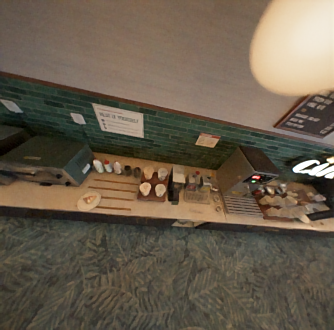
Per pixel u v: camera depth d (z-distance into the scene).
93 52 0.583
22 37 0.548
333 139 0.977
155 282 1.188
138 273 1.208
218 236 1.640
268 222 1.028
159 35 0.530
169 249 1.411
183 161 1.266
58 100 0.772
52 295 1.002
